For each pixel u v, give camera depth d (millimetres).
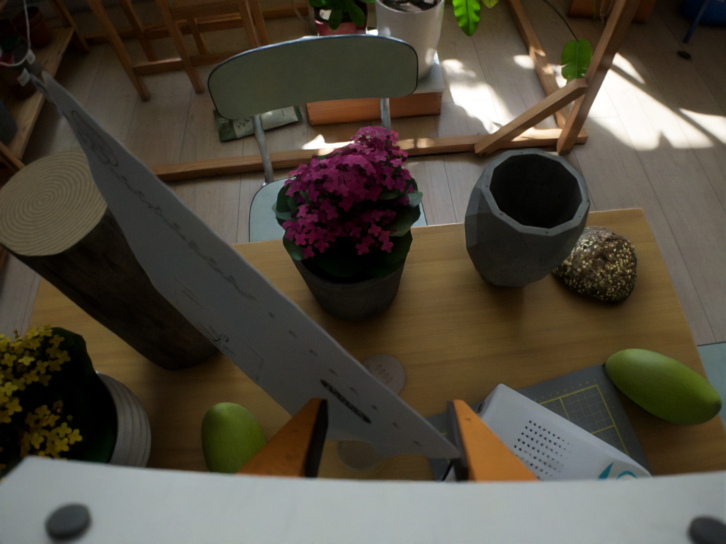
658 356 488
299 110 1775
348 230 434
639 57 1899
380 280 481
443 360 562
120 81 1948
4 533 56
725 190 1560
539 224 574
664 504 62
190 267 152
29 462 71
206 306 165
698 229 1489
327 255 459
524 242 453
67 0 2175
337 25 1486
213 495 66
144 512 62
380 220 452
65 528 56
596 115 1740
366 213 434
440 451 120
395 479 502
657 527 58
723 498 62
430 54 1556
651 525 58
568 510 62
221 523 61
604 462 414
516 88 1819
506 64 1888
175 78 1933
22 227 325
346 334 583
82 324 602
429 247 636
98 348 585
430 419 527
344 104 1675
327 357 124
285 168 1669
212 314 166
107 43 2090
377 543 58
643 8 1941
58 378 391
